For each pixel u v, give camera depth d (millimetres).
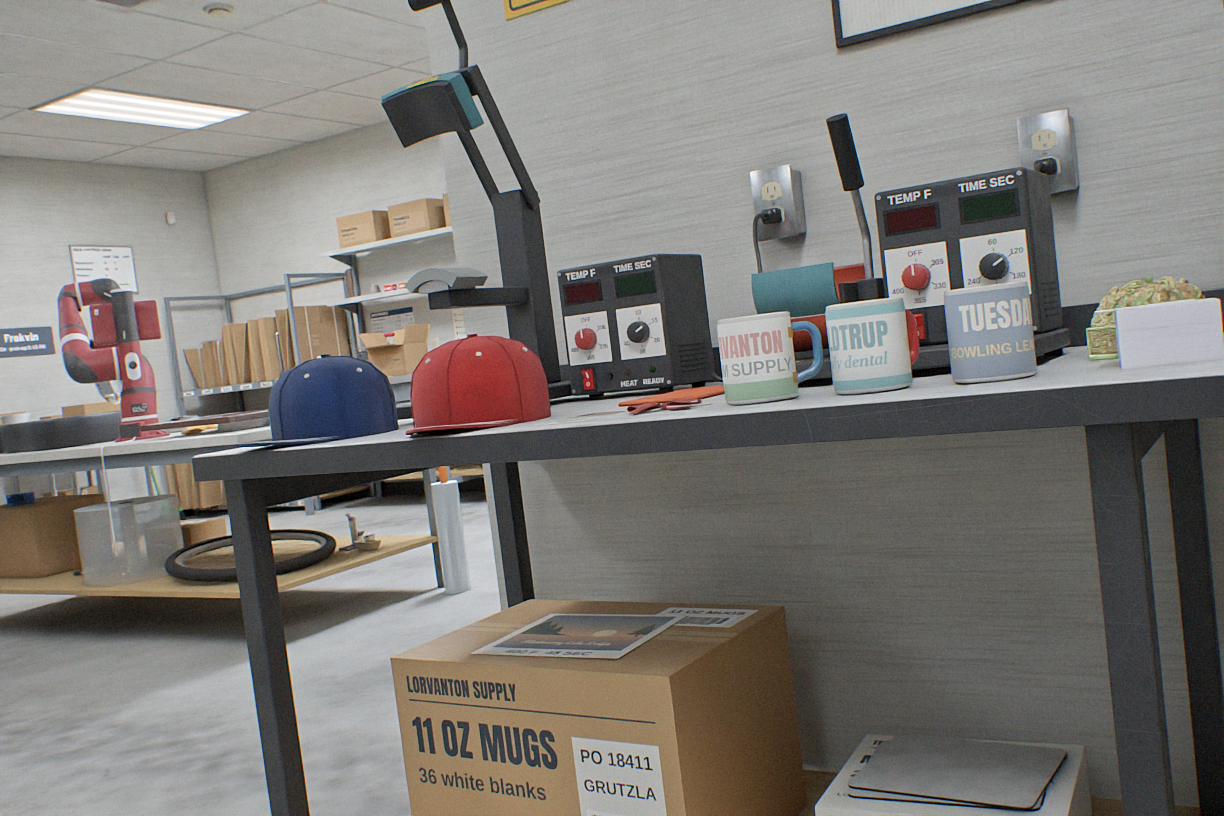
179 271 9143
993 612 1797
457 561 4680
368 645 3960
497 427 1421
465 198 2239
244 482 1631
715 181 1960
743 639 1662
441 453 1390
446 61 2226
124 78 6455
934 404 1073
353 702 3287
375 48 6469
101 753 3095
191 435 4363
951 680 1844
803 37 1853
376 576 5297
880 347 1196
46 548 5053
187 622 4757
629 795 1541
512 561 2175
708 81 1947
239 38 5981
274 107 7547
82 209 8455
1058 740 1767
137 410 4587
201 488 8566
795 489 1947
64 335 4661
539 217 1975
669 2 1968
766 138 1904
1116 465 1027
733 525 2016
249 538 1633
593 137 2075
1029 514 1752
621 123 2042
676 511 2072
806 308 1504
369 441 1457
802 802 1787
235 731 3146
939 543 1829
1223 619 1630
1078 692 1744
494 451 1348
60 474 8152
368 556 4503
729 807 1593
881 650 1900
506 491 2164
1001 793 1410
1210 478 1618
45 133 7492
